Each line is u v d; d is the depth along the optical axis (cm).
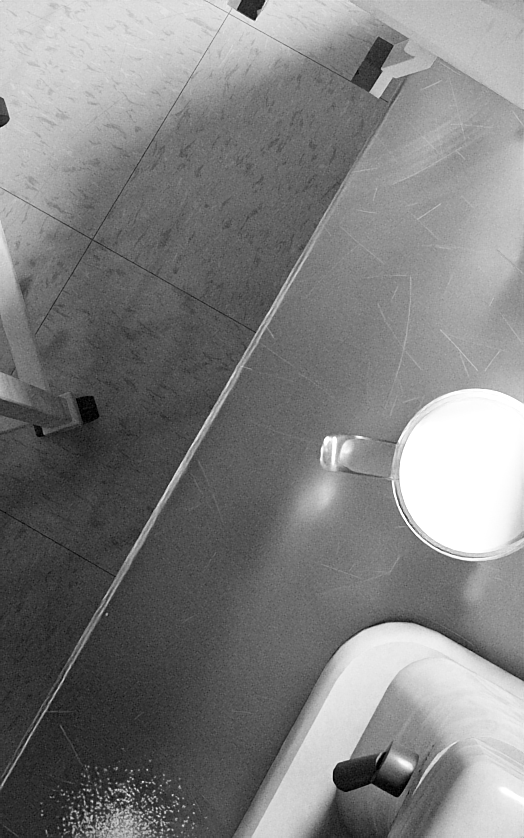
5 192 190.5
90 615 182.4
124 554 183.7
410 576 95.3
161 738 93.1
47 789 92.3
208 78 194.0
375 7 68.7
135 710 93.3
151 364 187.7
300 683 93.9
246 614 94.5
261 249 190.6
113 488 185.0
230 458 96.1
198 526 95.3
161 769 92.8
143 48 194.3
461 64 69.2
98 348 187.7
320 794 89.7
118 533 184.1
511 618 95.1
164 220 190.7
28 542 183.5
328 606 94.8
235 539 95.2
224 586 94.7
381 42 73.1
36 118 192.2
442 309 98.2
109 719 93.1
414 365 97.5
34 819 92.0
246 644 94.2
